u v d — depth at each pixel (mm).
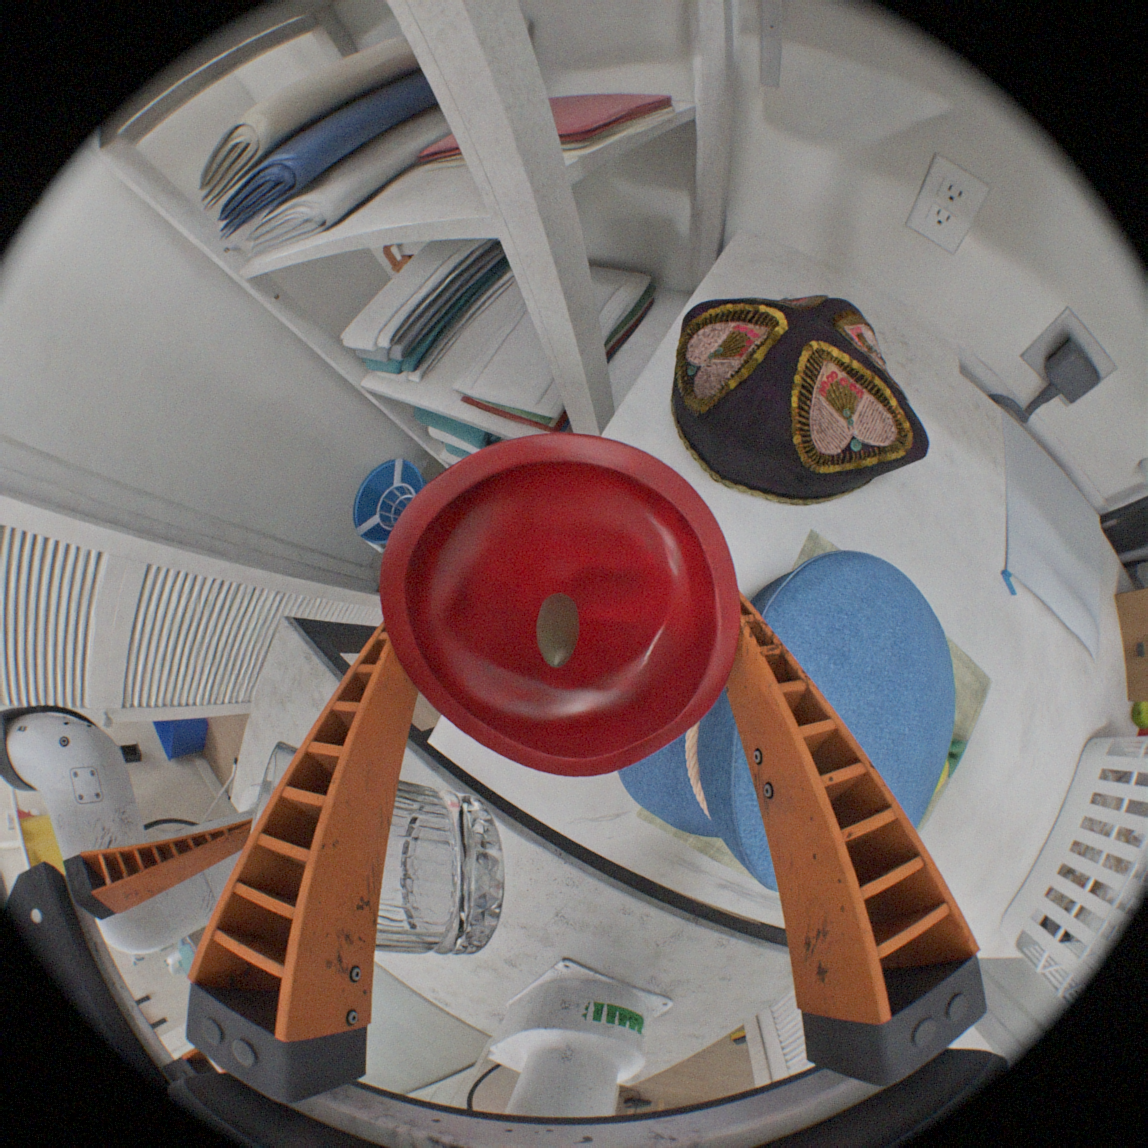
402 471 1121
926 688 136
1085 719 130
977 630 210
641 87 161
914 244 183
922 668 140
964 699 203
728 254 322
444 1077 837
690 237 386
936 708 135
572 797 265
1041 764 151
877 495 253
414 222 157
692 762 197
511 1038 151
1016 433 212
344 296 706
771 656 69
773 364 188
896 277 243
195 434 547
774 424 197
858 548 251
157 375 380
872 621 151
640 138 161
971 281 161
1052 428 190
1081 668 147
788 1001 464
